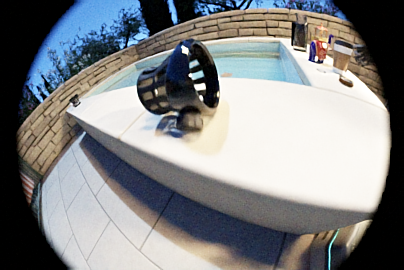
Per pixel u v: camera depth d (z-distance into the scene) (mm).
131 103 309
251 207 249
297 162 103
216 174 119
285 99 176
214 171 121
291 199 86
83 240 449
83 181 832
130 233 503
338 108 135
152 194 659
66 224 522
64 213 597
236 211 350
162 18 3627
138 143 177
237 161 122
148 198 644
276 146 122
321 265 171
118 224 543
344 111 127
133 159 490
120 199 663
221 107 193
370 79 736
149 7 3087
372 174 57
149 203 621
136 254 418
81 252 383
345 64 187
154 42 2179
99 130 271
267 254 345
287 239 361
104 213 598
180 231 495
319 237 277
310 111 146
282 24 1112
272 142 127
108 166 899
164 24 3955
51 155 1282
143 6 3010
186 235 478
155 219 552
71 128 1637
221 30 1618
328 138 108
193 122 138
